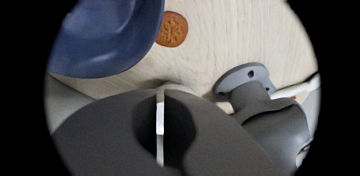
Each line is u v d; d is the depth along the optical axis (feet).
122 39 0.320
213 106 0.186
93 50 0.323
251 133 0.522
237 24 0.449
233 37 0.496
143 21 0.267
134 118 0.168
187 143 0.176
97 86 0.619
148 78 0.626
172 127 0.242
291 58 0.635
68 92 0.579
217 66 0.622
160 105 0.739
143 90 0.290
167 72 0.610
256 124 0.532
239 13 0.414
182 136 0.202
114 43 0.328
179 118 0.209
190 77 0.662
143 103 0.200
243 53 0.572
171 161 0.275
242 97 0.619
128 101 0.186
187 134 0.176
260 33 0.490
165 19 0.388
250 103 0.579
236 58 0.594
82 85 0.595
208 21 0.430
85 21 0.311
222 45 0.523
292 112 0.458
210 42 0.504
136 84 0.650
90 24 0.318
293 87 0.850
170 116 0.243
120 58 0.310
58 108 0.505
